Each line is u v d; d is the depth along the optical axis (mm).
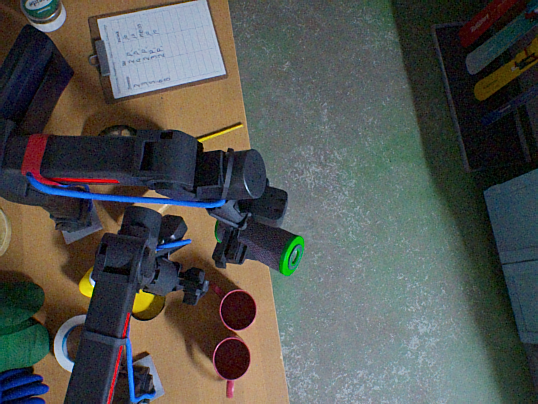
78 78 1078
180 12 1145
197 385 968
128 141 545
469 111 2056
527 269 1689
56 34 1094
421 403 1764
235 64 1138
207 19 1150
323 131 1955
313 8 2079
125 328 596
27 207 1001
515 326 1879
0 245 952
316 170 1913
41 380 906
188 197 566
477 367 1822
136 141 539
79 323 942
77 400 534
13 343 902
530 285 1693
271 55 2000
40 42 928
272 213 611
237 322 1002
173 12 1142
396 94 2039
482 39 2149
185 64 1116
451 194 1969
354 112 1993
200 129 1090
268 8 2049
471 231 1945
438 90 2072
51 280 975
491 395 1806
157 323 984
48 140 561
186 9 1149
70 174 549
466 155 2007
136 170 529
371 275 1847
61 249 991
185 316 995
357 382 1750
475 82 2093
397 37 2104
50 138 561
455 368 1810
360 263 1852
